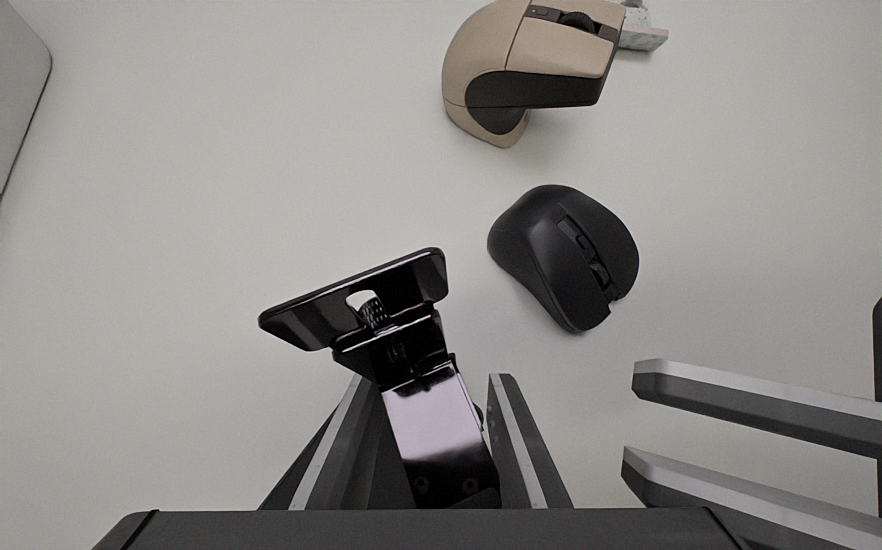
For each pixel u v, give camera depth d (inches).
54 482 6.85
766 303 9.70
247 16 10.16
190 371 7.62
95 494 6.87
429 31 10.79
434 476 3.81
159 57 9.49
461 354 8.38
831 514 2.44
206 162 8.88
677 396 2.66
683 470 2.70
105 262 7.99
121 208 8.34
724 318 9.43
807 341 9.54
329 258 8.61
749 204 10.50
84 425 7.14
